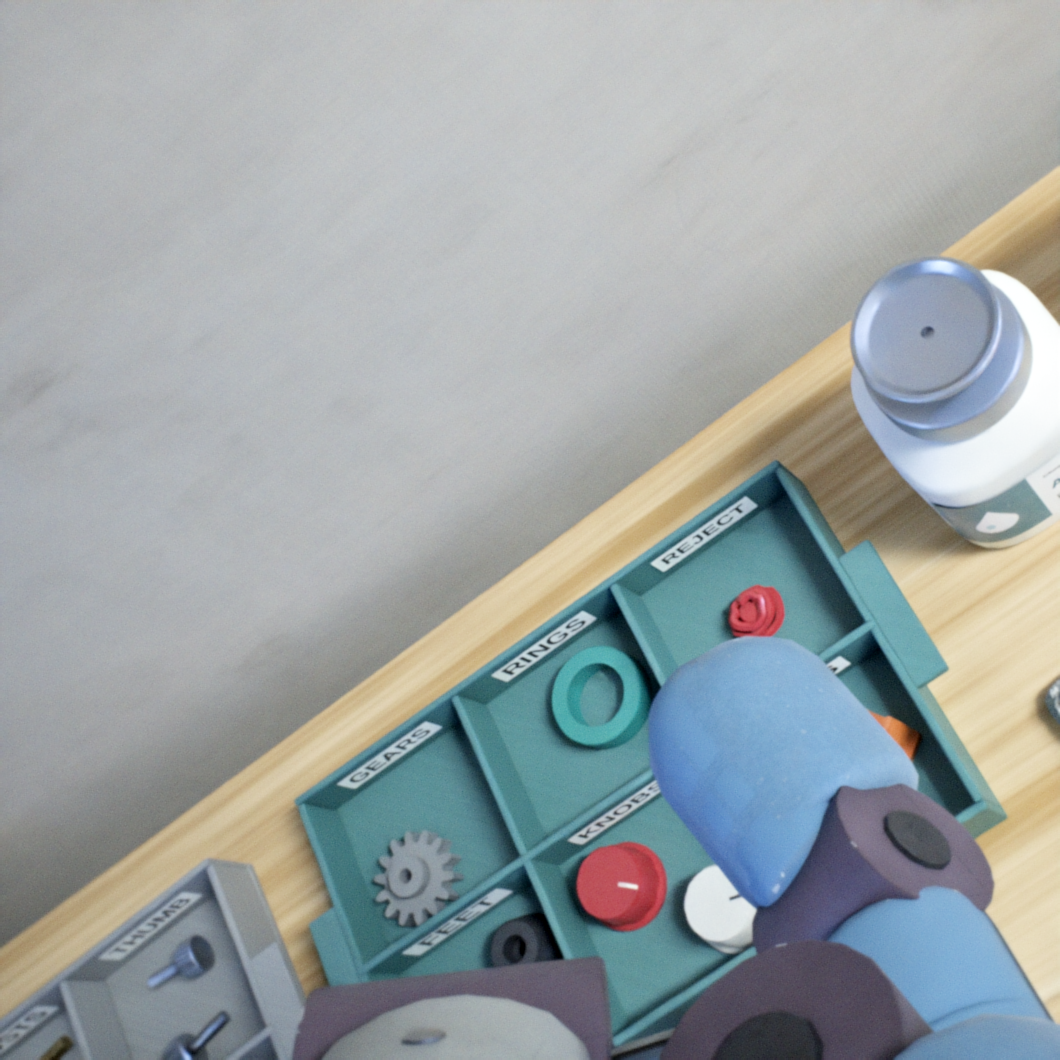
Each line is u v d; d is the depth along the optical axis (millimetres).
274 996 565
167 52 398
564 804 564
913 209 598
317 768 615
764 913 150
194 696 632
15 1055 628
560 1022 93
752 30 485
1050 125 597
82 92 396
